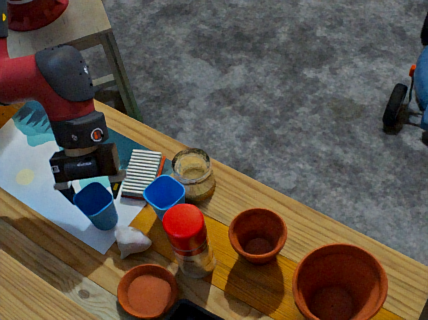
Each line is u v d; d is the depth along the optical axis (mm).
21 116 1287
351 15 2545
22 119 1282
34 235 1122
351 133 2204
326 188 2086
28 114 1288
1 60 973
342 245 915
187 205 909
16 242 1116
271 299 1017
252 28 2541
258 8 2609
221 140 2233
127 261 1078
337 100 2293
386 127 2206
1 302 490
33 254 1099
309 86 2341
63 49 938
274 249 1034
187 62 2462
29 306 486
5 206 1163
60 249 1101
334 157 2153
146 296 1033
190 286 1042
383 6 2564
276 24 2544
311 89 2332
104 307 1032
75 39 1540
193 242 901
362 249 907
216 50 2486
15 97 968
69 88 939
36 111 1291
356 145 2173
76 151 994
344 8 2572
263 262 1030
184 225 891
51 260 1090
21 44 1549
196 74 2421
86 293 1049
